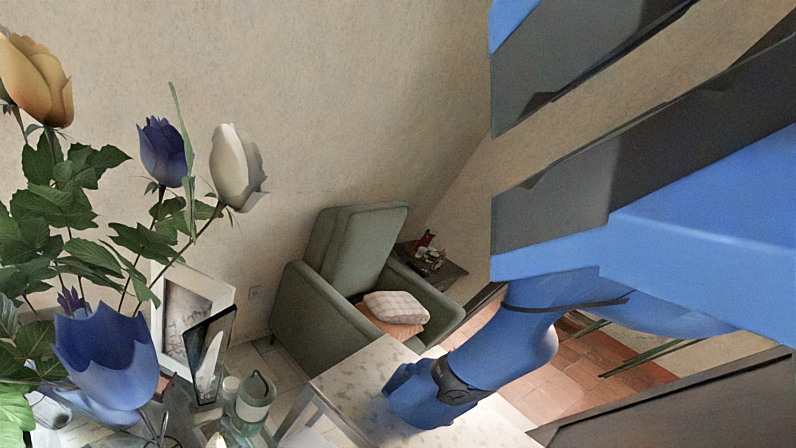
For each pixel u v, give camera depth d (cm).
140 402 23.9
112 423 47.2
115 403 21.9
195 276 40.7
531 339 33.8
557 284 29.2
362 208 104.2
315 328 126.3
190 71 65.7
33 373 24.4
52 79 24.3
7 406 17.0
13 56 22.4
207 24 60.9
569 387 192.7
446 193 148.9
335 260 117.4
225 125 21.0
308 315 127.6
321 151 97.2
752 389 82.2
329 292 115.9
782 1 71.7
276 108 80.1
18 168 65.7
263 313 162.6
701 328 25.9
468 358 41.2
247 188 24.1
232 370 163.5
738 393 84.3
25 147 27.7
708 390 93.5
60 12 51.4
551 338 34.6
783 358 84.2
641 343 211.3
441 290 150.2
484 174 133.1
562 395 186.8
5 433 16.4
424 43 84.1
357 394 57.2
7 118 58.7
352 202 123.6
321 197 113.4
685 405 94.6
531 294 31.5
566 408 180.0
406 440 52.1
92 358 24.7
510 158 123.7
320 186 108.9
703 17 80.2
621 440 100.6
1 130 59.7
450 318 121.8
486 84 105.8
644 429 97.6
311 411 153.4
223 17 61.1
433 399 48.3
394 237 123.1
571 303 29.7
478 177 135.4
